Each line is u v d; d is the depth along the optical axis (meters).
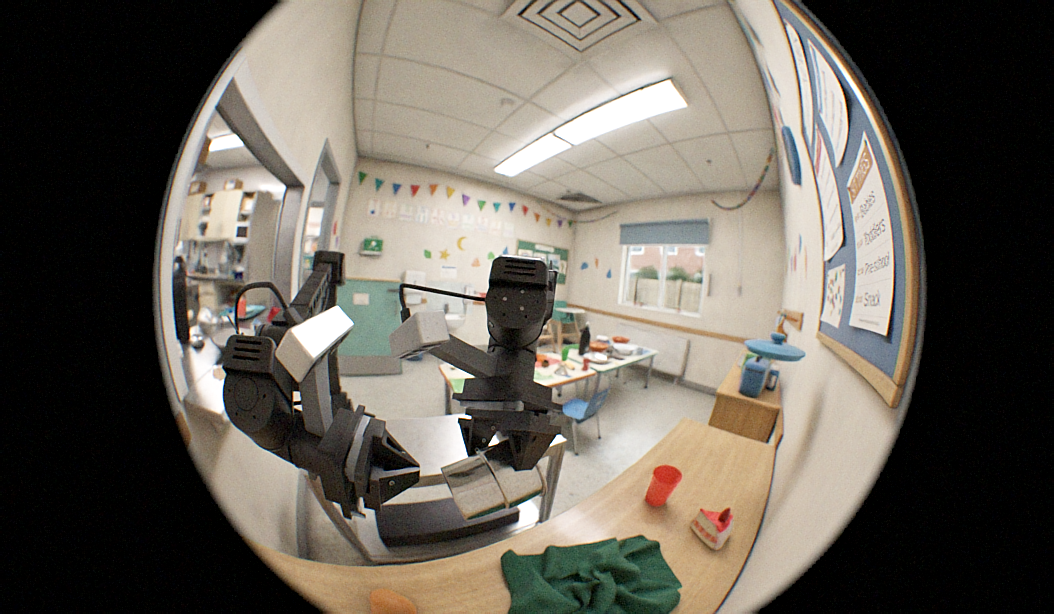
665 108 1.278
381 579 0.106
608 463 1.401
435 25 0.711
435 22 0.686
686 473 0.456
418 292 3.028
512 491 0.168
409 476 0.151
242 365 0.066
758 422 0.687
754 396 0.757
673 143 1.794
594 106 1.549
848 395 0.112
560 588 0.171
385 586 0.095
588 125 1.735
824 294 0.334
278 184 1.882
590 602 0.129
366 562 0.302
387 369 2.300
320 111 0.739
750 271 2.185
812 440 0.188
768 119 0.918
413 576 0.144
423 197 2.995
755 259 2.128
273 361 0.090
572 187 3.478
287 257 0.911
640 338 3.328
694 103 1.176
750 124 1.092
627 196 3.487
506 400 0.202
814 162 0.292
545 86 1.370
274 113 0.315
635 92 1.255
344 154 1.655
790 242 1.204
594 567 0.198
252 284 0.090
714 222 2.574
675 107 1.229
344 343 1.977
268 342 0.093
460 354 0.212
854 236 0.140
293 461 0.090
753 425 0.704
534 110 1.698
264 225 1.628
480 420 0.260
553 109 1.664
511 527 0.721
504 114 1.775
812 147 0.272
